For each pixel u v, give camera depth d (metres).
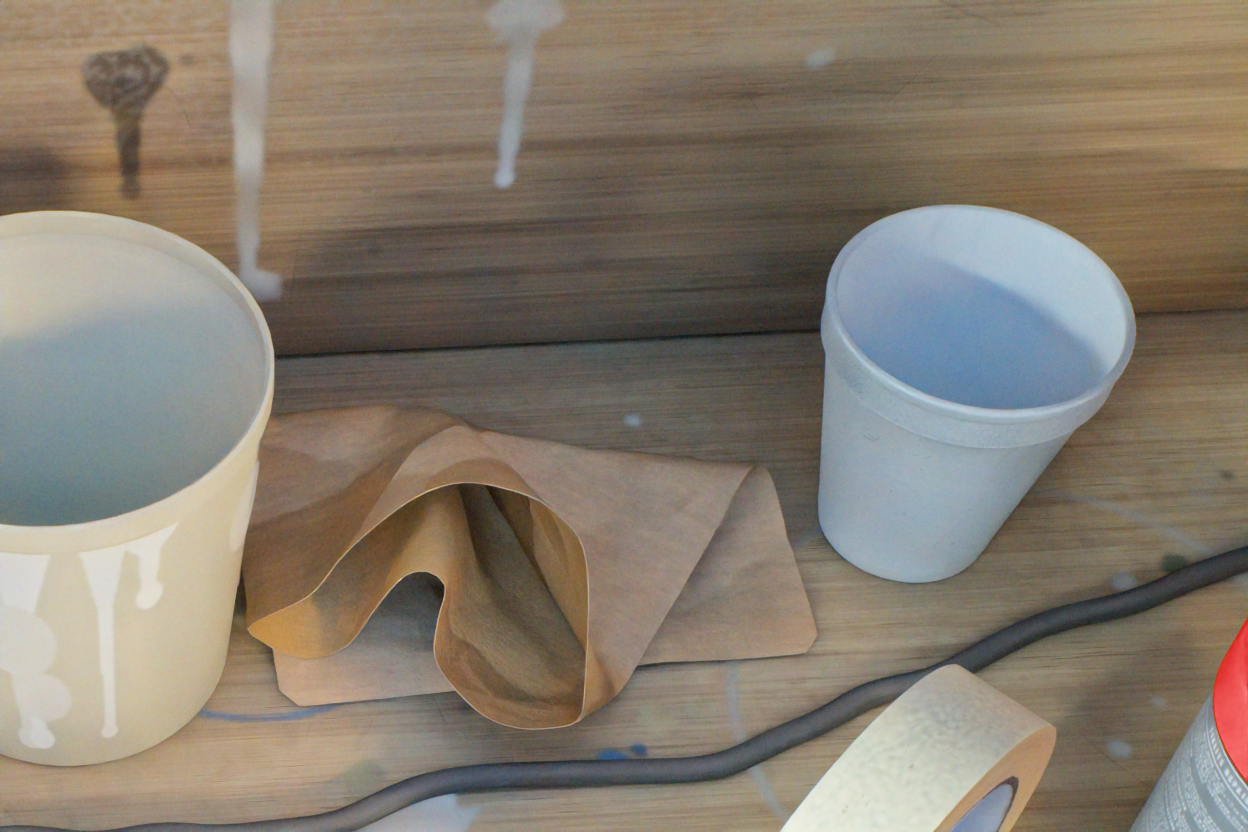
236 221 0.663
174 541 0.549
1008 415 0.580
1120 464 0.684
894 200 0.672
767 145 0.652
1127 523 0.671
